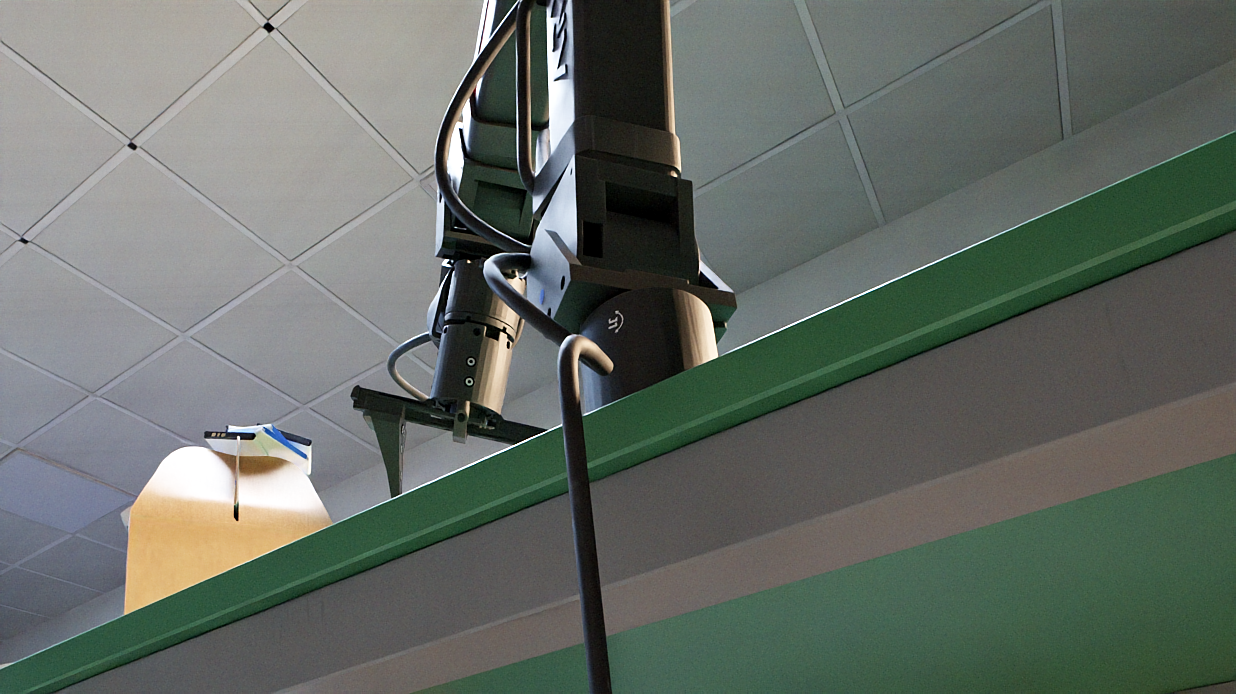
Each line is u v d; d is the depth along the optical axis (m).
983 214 3.018
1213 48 2.656
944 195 3.101
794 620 0.547
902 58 2.597
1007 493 0.299
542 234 0.412
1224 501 0.437
